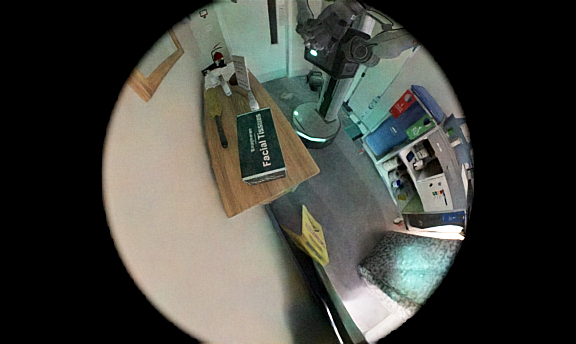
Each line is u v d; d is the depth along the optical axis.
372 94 1.002
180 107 0.256
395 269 0.488
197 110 0.388
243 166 0.259
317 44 0.203
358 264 0.871
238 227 0.355
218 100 0.404
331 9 0.084
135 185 0.079
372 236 0.948
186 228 0.156
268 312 0.189
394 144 0.710
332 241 0.960
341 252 0.923
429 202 0.479
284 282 0.420
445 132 0.266
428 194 0.483
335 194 1.088
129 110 0.063
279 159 0.262
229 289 0.156
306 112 1.070
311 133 0.981
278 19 0.681
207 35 0.526
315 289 0.817
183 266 0.105
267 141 0.276
